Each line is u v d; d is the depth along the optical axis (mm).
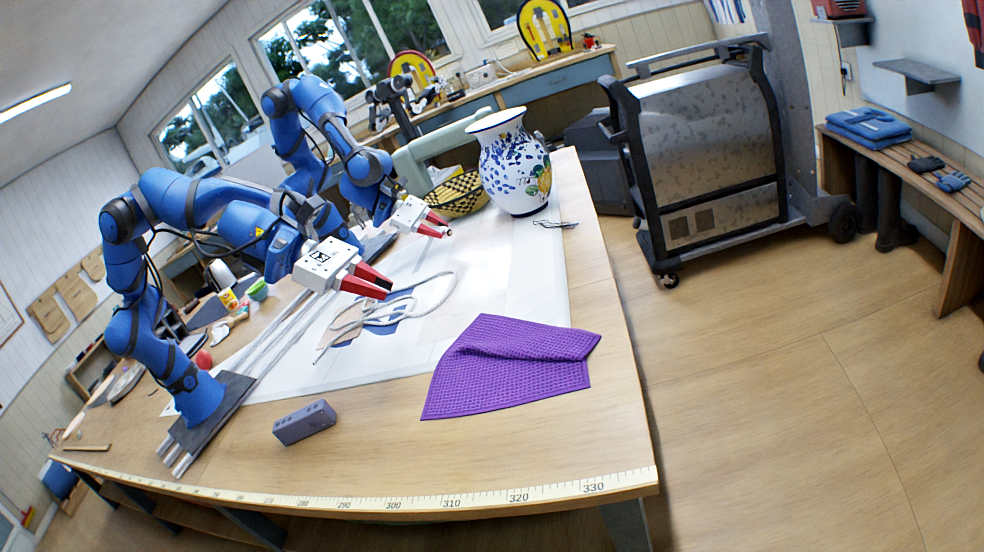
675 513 901
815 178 1308
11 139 1752
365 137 3640
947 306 756
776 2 998
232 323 1588
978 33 322
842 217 1242
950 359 674
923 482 523
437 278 1135
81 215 3231
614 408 557
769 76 1266
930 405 645
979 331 630
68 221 3048
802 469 797
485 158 1141
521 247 1081
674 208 1476
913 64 742
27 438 2078
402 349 913
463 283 1047
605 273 834
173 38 2862
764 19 1095
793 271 1358
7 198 2229
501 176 1123
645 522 667
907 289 960
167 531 1524
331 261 672
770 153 1276
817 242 1403
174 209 677
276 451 779
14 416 2001
